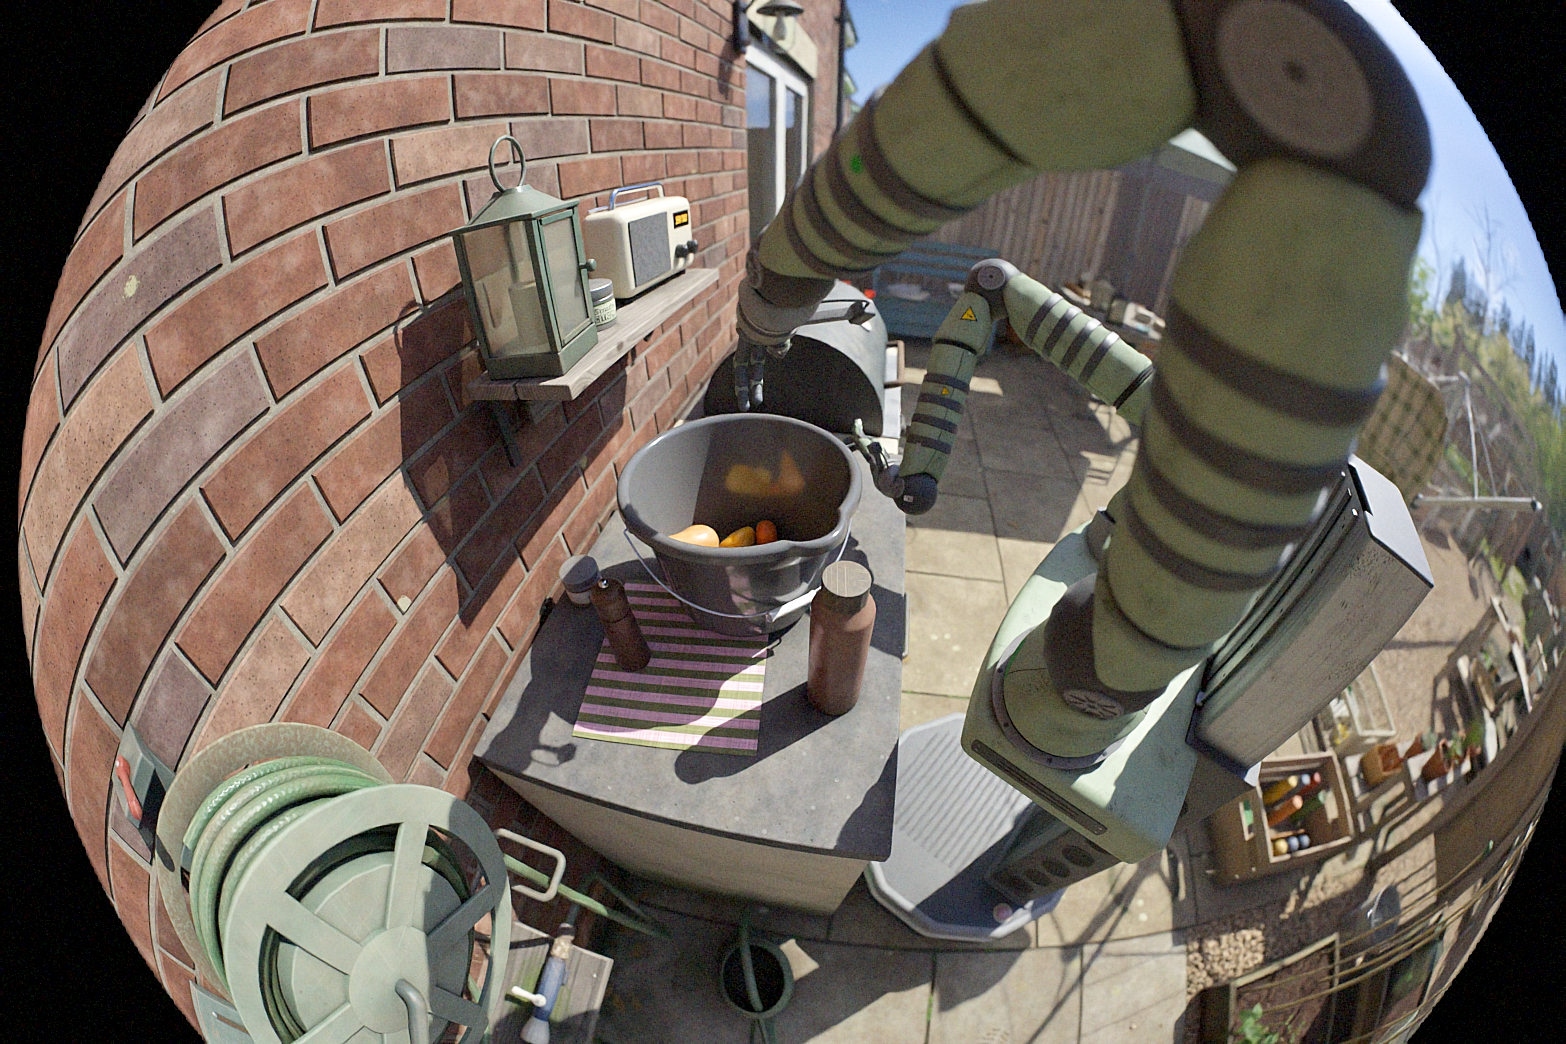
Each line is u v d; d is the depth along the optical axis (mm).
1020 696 439
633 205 705
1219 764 431
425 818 288
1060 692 387
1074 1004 862
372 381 402
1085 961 956
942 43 125
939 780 1188
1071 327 650
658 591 834
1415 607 217
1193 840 1174
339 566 388
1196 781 465
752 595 655
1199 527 171
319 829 184
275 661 299
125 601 120
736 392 627
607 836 766
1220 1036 564
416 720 503
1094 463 2841
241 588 262
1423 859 635
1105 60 88
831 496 777
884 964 1021
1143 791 420
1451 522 2333
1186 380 146
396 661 474
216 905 94
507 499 678
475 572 620
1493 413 2290
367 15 171
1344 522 299
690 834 594
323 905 168
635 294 738
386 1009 172
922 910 939
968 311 725
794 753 628
